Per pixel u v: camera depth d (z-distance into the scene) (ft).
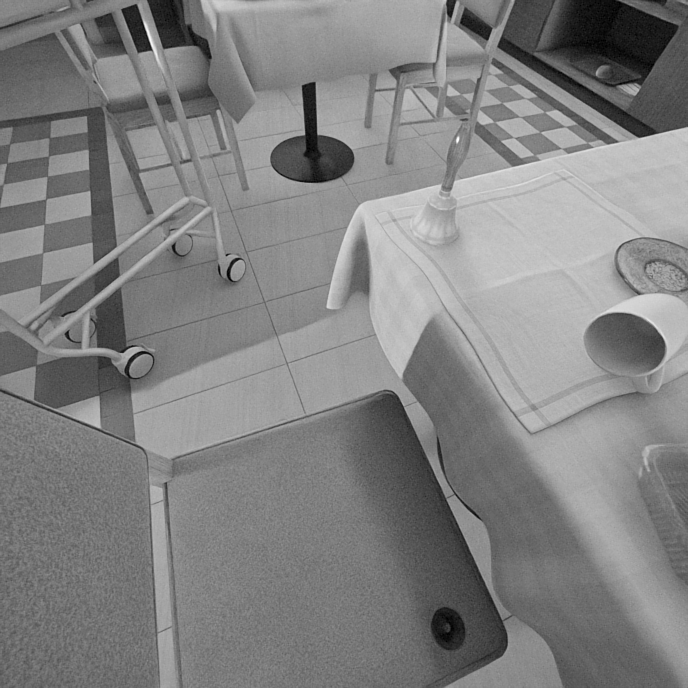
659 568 1.070
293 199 5.896
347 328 4.521
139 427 3.761
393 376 4.169
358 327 4.534
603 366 1.393
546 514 1.251
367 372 4.188
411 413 3.927
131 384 4.024
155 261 5.057
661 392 1.392
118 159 6.377
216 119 6.144
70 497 1.194
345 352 4.328
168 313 4.573
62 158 6.348
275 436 2.144
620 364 1.402
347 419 2.212
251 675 1.560
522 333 1.519
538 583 1.350
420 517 1.933
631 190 2.109
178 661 1.608
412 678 1.583
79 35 4.032
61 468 1.186
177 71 4.783
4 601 0.890
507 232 1.867
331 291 2.312
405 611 1.704
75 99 7.511
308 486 1.989
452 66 5.414
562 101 8.057
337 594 1.742
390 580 1.773
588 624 1.168
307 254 5.215
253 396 3.985
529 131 7.297
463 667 1.627
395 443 2.125
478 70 5.620
